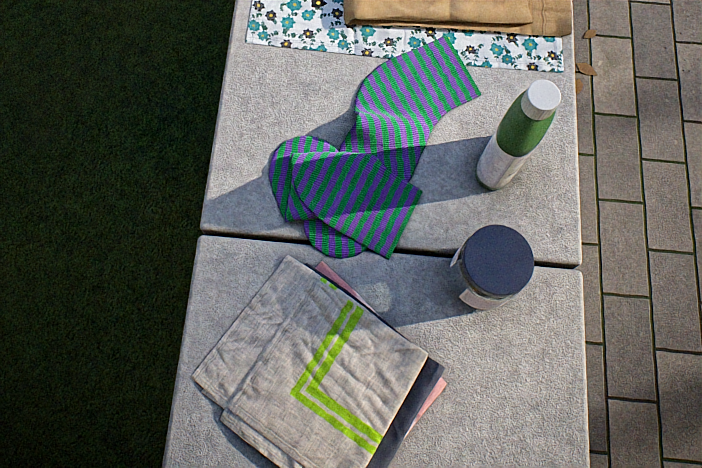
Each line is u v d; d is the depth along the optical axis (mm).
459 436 774
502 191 873
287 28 957
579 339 810
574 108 913
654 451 1505
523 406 785
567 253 845
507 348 807
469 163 886
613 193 1708
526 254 746
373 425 765
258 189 877
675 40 1854
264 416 772
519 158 761
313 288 820
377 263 843
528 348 807
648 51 1843
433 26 948
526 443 771
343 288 826
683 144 1751
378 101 915
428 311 822
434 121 903
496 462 765
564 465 763
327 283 824
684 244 1662
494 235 754
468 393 790
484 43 946
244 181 881
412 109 910
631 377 1558
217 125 909
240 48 947
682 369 1563
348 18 947
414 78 926
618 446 1509
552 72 930
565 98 917
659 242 1664
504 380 795
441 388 785
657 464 1496
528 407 784
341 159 871
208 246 852
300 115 912
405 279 836
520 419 780
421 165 886
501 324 816
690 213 1688
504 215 862
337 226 845
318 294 818
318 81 929
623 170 1728
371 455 754
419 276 837
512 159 765
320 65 937
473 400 787
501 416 781
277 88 926
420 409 776
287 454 759
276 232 858
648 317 1603
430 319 819
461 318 819
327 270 835
